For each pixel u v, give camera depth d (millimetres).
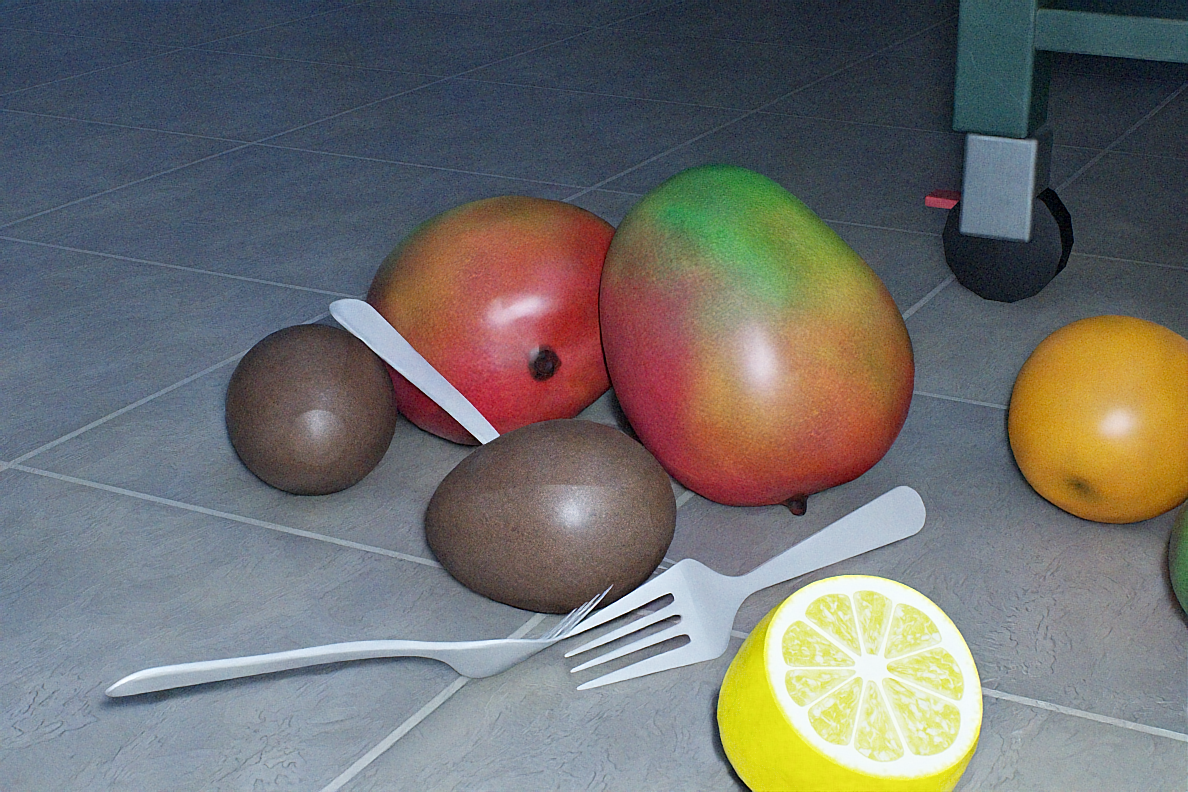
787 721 471
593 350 706
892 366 667
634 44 1519
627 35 1555
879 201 1086
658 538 596
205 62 1441
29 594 627
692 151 1193
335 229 1026
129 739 544
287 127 1246
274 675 578
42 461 730
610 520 585
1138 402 644
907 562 653
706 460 663
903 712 479
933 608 498
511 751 539
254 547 661
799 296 652
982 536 673
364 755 537
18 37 1530
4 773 527
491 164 1159
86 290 926
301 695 567
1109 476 650
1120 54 852
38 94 1334
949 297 924
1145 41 845
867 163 1167
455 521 602
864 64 1451
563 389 708
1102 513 666
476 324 694
